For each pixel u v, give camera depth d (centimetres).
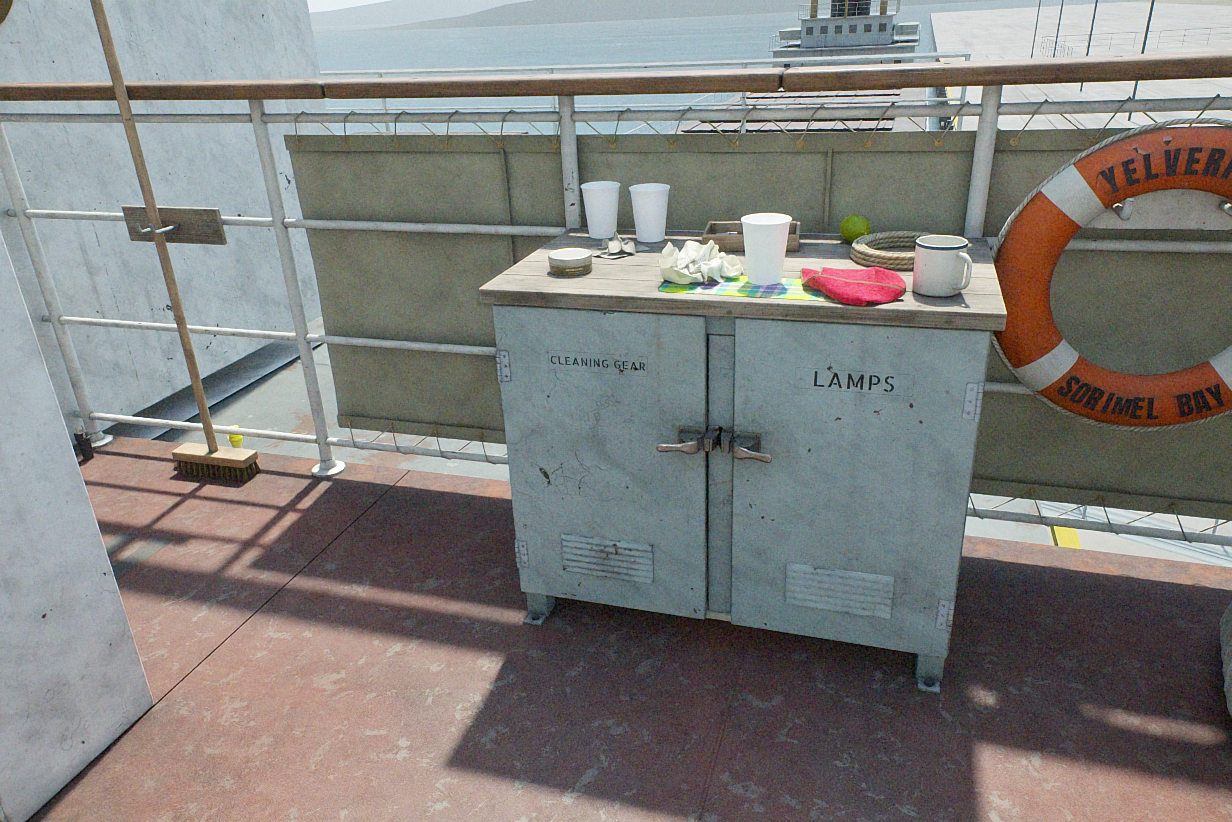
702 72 192.2
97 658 168.7
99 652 169.0
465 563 224.9
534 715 175.2
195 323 346.7
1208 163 164.5
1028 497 214.2
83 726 167.2
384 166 231.1
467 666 189.3
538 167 218.4
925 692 176.6
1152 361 195.3
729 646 191.5
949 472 158.2
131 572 228.3
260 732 174.7
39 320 284.7
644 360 167.3
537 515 189.6
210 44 343.0
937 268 150.5
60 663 161.2
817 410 161.0
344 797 159.1
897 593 171.1
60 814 159.3
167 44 323.7
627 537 184.8
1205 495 203.0
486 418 253.2
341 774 163.9
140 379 323.9
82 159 294.6
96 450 295.9
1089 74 169.1
